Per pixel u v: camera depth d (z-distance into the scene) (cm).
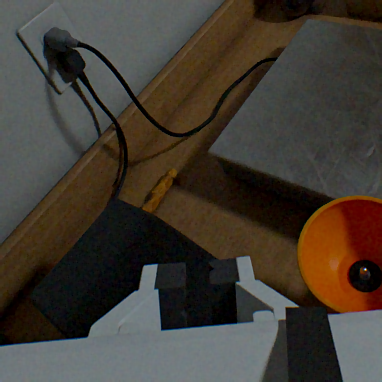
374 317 12.0
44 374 10.8
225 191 66.2
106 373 10.7
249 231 60.4
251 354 11.0
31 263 63.6
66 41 62.3
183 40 87.0
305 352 10.4
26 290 63.4
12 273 61.6
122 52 75.9
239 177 65.4
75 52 65.5
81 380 10.5
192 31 88.7
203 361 10.9
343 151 58.0
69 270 48.7
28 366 11.0
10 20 60.5
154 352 11.2
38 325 59.0
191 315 42.5
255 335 11.6
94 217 69.6
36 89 64.7
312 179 56.3
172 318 15.4
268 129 64.4
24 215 65.9
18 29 61.2
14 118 62.7
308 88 68.1
